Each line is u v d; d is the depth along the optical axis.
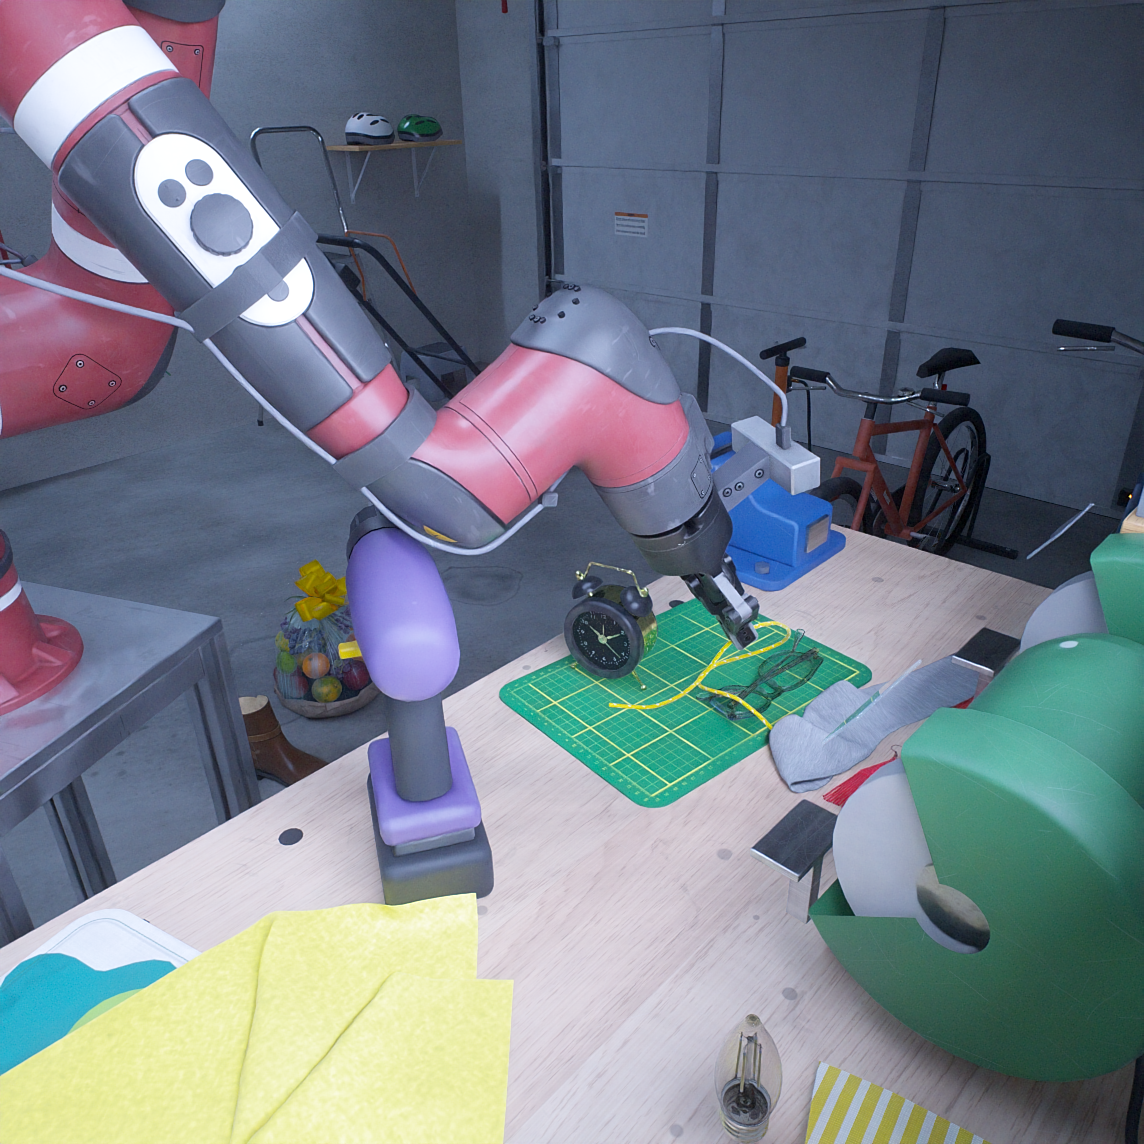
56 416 0.813
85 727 0.873
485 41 4.614
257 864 0.685
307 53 4.197
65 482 3.886
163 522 3.492
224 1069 0.536
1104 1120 0.502
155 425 4.204
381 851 0.634
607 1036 0.554
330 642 2.323
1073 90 2.957
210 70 0.673
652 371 0.608
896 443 3.797
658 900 0.646
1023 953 0.445
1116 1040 0.427
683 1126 0.505
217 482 3.845
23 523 3.515
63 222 0.736
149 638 0.995
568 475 3.821
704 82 3.825
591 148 4.335
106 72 0.468
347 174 4.517
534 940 0.618
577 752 0.789
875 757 0.777
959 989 0.481
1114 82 2.877
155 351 0.840
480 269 5.214
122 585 3.043
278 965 0.593
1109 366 3.156
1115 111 2.901
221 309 0.506
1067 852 0.411
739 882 0.659
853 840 0.515
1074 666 0.559
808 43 3.479
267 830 0.717
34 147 0.490
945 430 2.791
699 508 0.676
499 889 0.658
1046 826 0.413
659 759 0.778
